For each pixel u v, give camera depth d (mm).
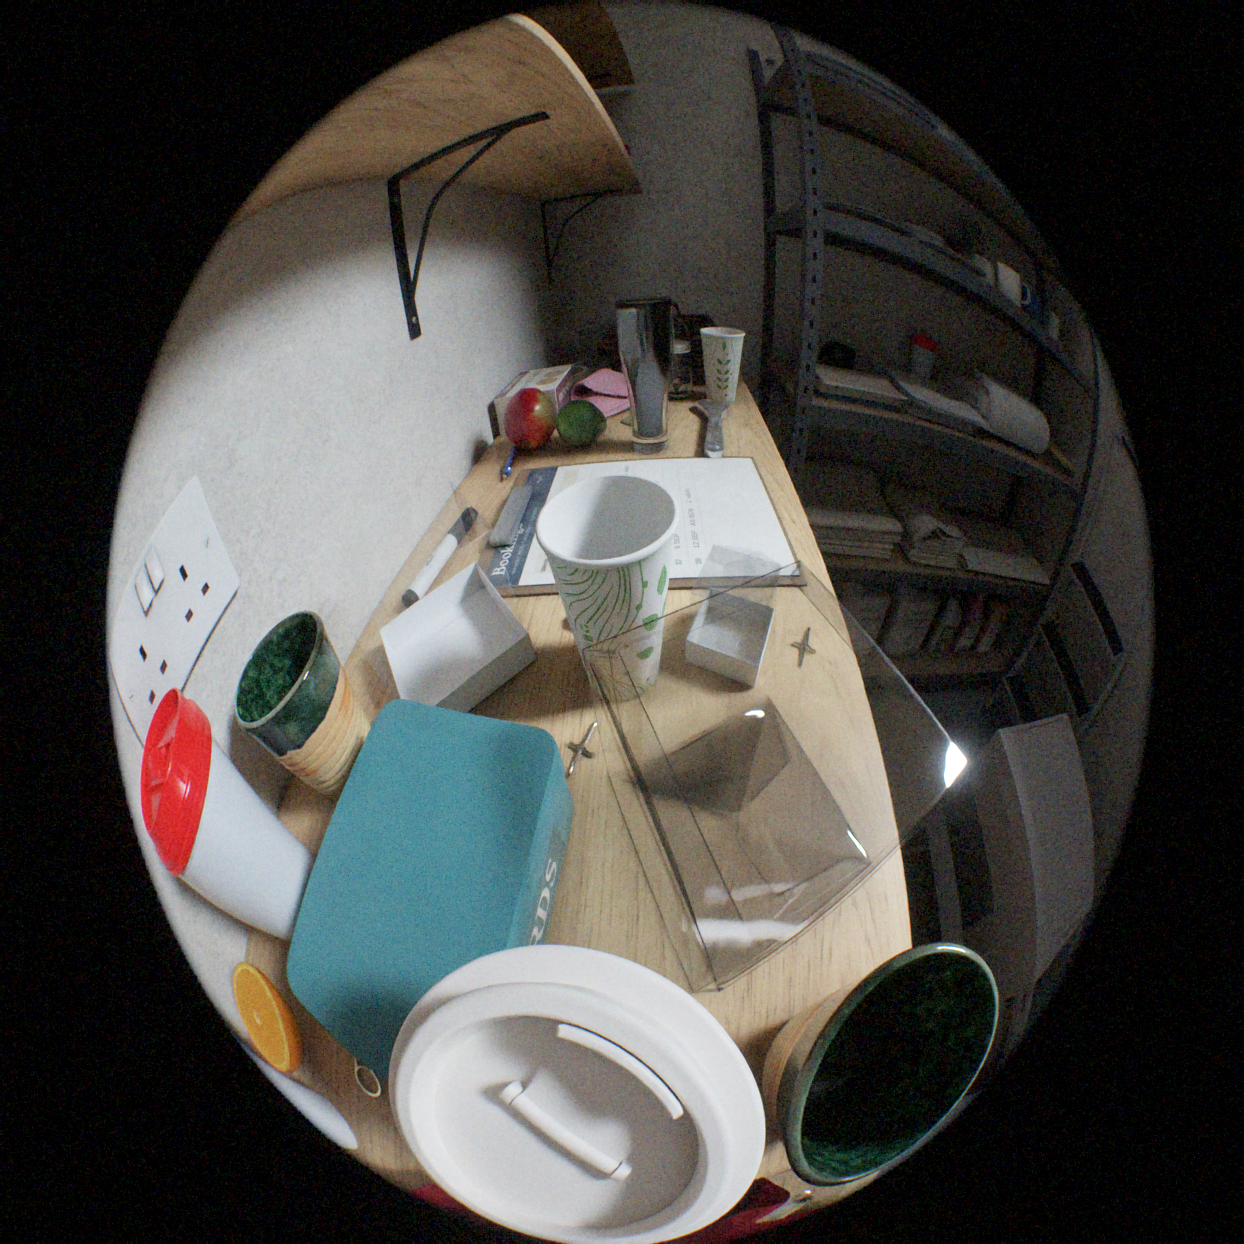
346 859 142
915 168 446
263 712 177
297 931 111
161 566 100
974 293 624
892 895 163
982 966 60
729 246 797
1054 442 642
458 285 438
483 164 313
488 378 575
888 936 149
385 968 112
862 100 252
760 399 1031
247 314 133
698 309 923
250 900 100
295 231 142
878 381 736
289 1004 113
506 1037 61
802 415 711
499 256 538
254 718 164
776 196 677
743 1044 130
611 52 302
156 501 88
